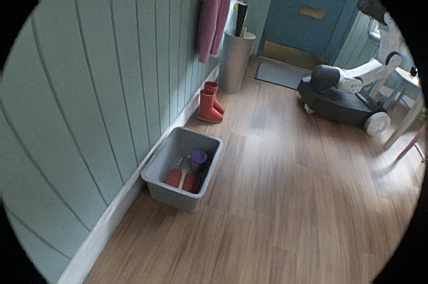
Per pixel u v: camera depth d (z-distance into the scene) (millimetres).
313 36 1988
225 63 1387
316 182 963
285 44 2128
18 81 243
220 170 941
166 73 745
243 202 829
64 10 277
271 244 707
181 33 759
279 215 803
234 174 935
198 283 583
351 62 2002
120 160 610
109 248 619
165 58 698
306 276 627
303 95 1487
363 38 1807
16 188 280
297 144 1169
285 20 1980
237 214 784
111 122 510
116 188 633
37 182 326
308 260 672
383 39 1140
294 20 1951
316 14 1839
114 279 552
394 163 1166
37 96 285
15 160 271
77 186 444
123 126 571
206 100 1109
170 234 690
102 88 437
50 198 367
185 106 1098
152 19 537
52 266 397
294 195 888
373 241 741
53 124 334
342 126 1404
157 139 857
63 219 418
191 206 707
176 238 682
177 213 753
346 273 637
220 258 650
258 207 820
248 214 790
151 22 538
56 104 328
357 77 1285
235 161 998
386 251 700
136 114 623
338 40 1916
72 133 389
